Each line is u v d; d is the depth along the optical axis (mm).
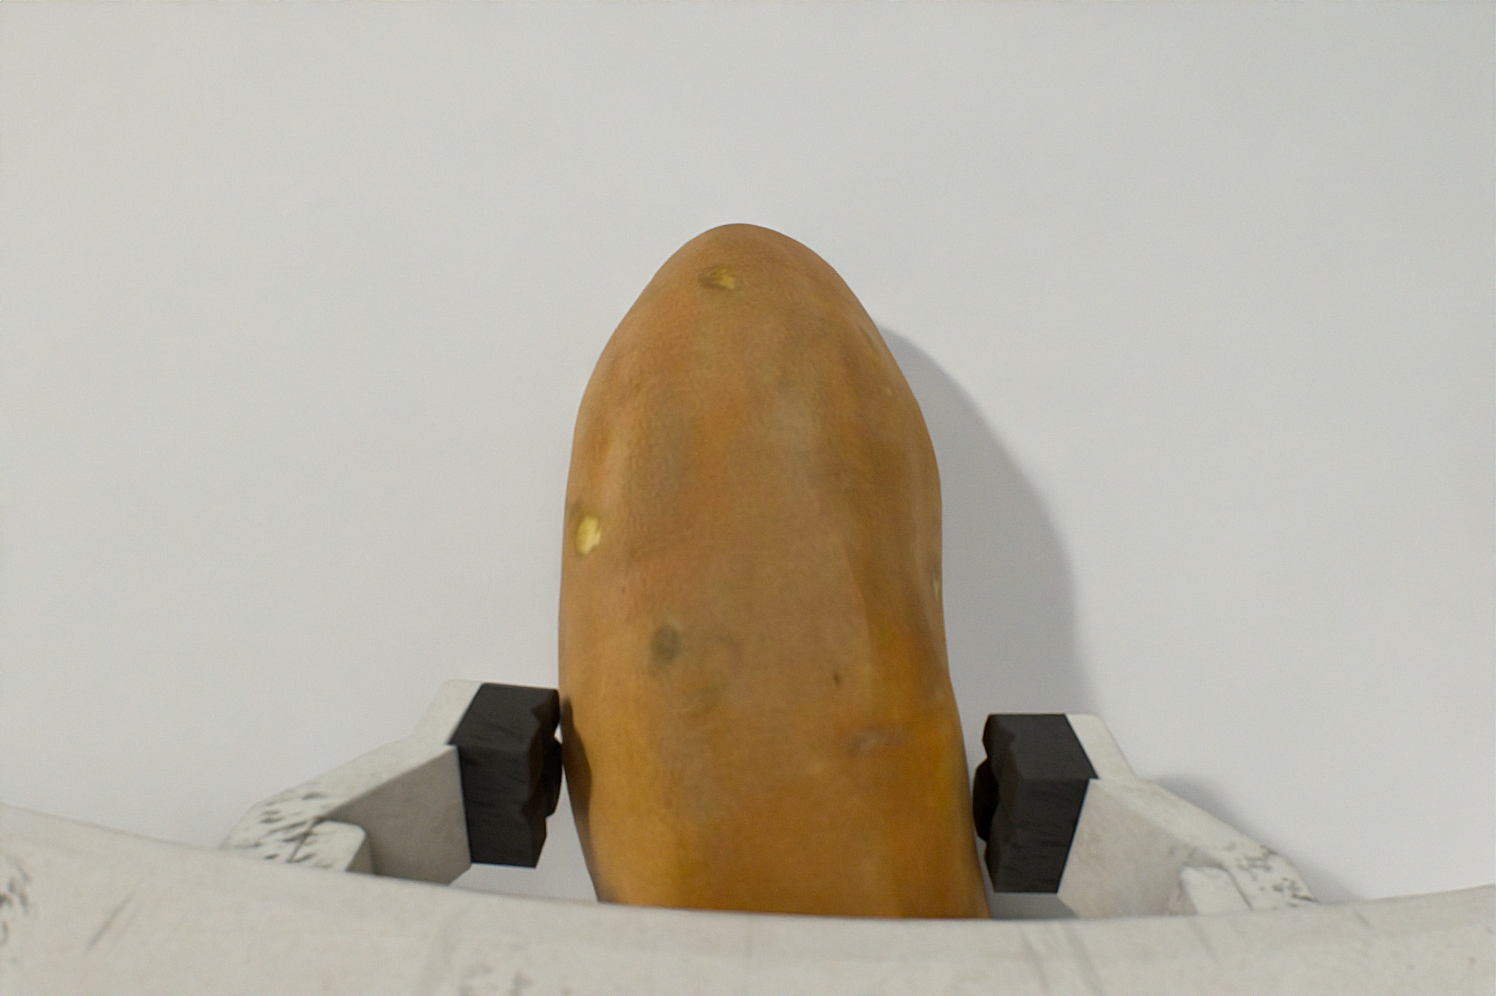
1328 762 145
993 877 105
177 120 218
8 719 148
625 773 100
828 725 98
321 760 146
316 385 179
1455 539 163
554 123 211
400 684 152
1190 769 145
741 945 62
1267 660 153
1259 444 173
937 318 185
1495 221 204
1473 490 168
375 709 150
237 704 150
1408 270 194
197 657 154
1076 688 152
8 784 142
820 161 205
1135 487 168
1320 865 137
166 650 154
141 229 201
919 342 183
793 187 201
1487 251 199
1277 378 180
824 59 221
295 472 170
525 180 203
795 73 219
